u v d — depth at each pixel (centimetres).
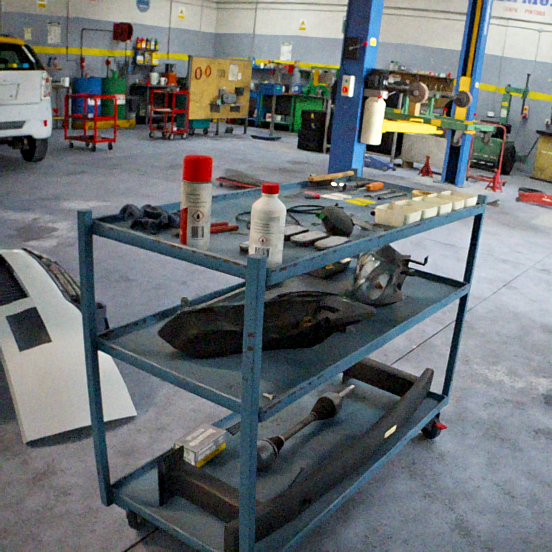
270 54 1370.8
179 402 250.8
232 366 149.4
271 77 1391.2
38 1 995.3
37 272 252.6
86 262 137.2
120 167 745.0
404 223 168.1
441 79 1208.6
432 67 1210.0
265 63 1368.8
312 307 157.9
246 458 131.6
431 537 196.7
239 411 131.5
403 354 322.2
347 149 606.9
